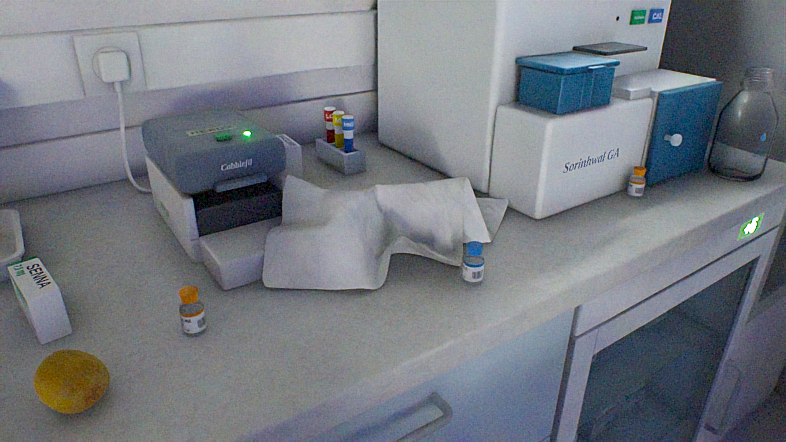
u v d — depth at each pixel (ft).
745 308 3.426
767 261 3.649
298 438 1.449
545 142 2.280
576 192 2.514
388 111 3.194
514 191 2.497
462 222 2.117
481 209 2.515
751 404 5.155
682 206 2.593
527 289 1.945
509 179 2.505
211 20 2.826
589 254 2.173
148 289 1.927
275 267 1.939
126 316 1.782
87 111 2.689
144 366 1.568
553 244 2.246
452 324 1.760
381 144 3.392
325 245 1.950
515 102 2.499
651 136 2.689
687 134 2.821
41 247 2.192
